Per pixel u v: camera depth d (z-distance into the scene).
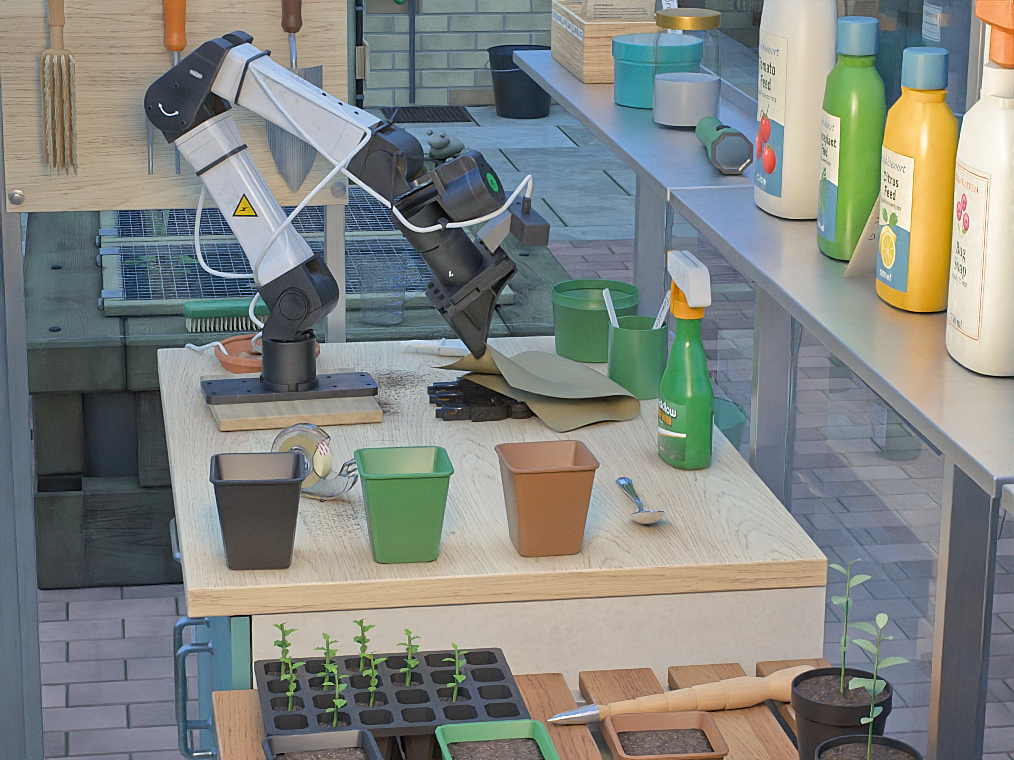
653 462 2.741
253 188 2.854
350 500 2.605
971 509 2.134
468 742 2.065
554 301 3.135
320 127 2.810
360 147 2.772
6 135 3.108
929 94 1.847
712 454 2.771
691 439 2.701
